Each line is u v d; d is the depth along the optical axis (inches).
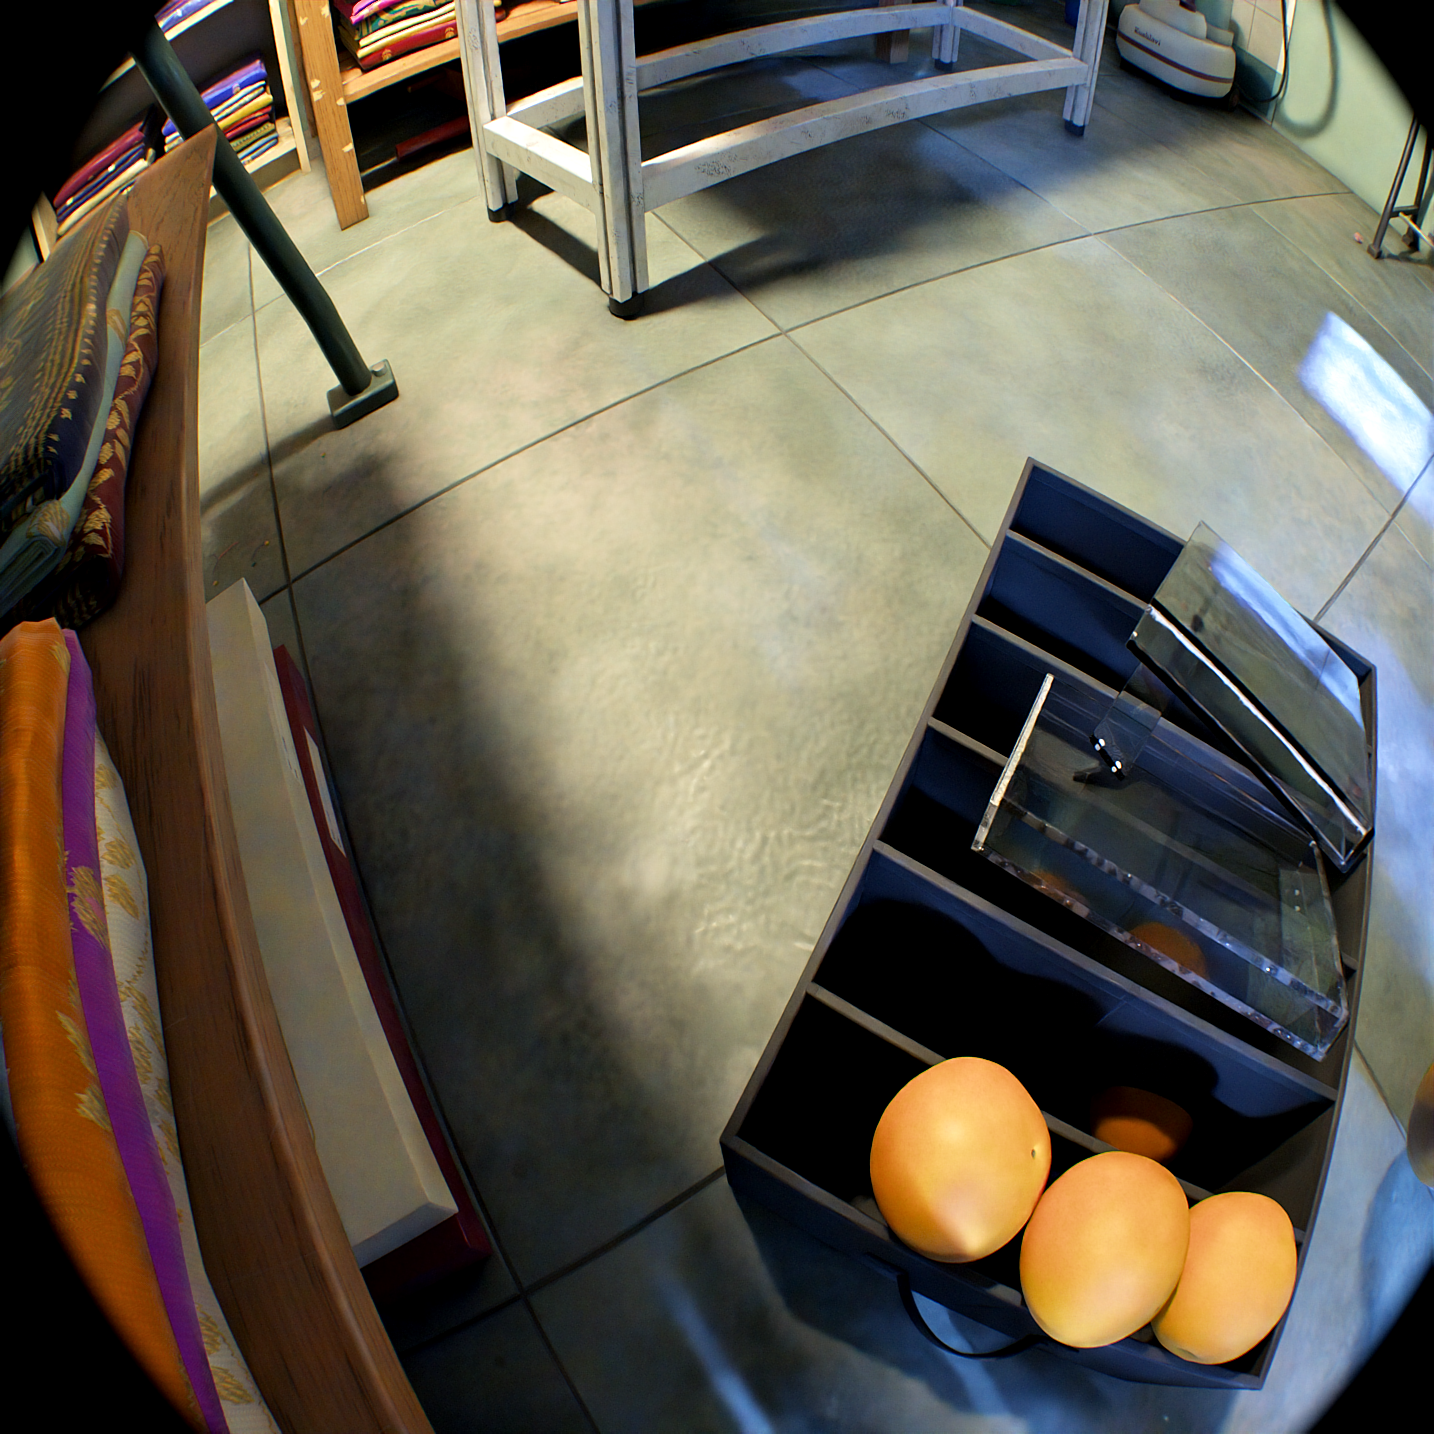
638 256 31.47
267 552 26.78
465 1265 14.94
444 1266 14.03
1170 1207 8.90
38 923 3.38
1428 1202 14.33
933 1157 9.88
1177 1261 8.57
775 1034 12.63
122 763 6.30
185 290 11.32
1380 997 18.10
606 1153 17.26
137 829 5.95
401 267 37.09
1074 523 19.82
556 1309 15.29
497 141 33.76
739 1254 16.12
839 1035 13.68
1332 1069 11.99
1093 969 13.03
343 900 17.77
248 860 15.69
